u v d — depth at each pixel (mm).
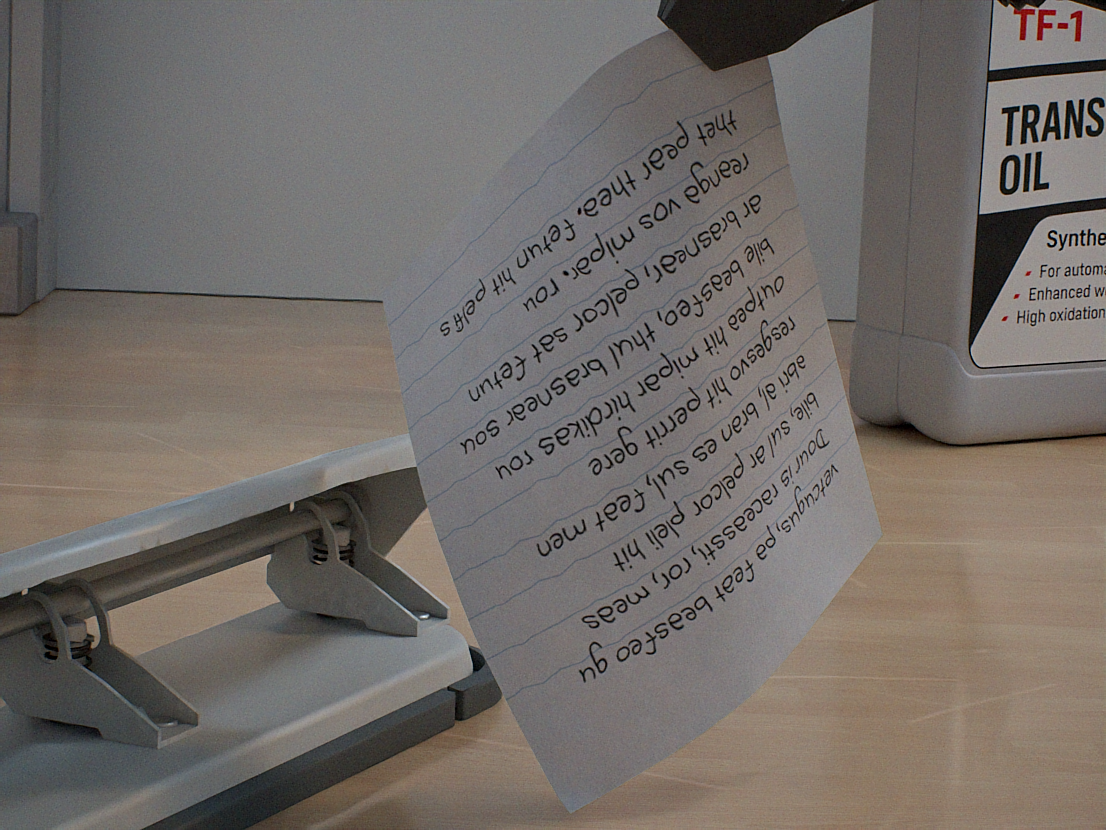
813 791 654
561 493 626
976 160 1031
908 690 737
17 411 1047
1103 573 870
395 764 661
